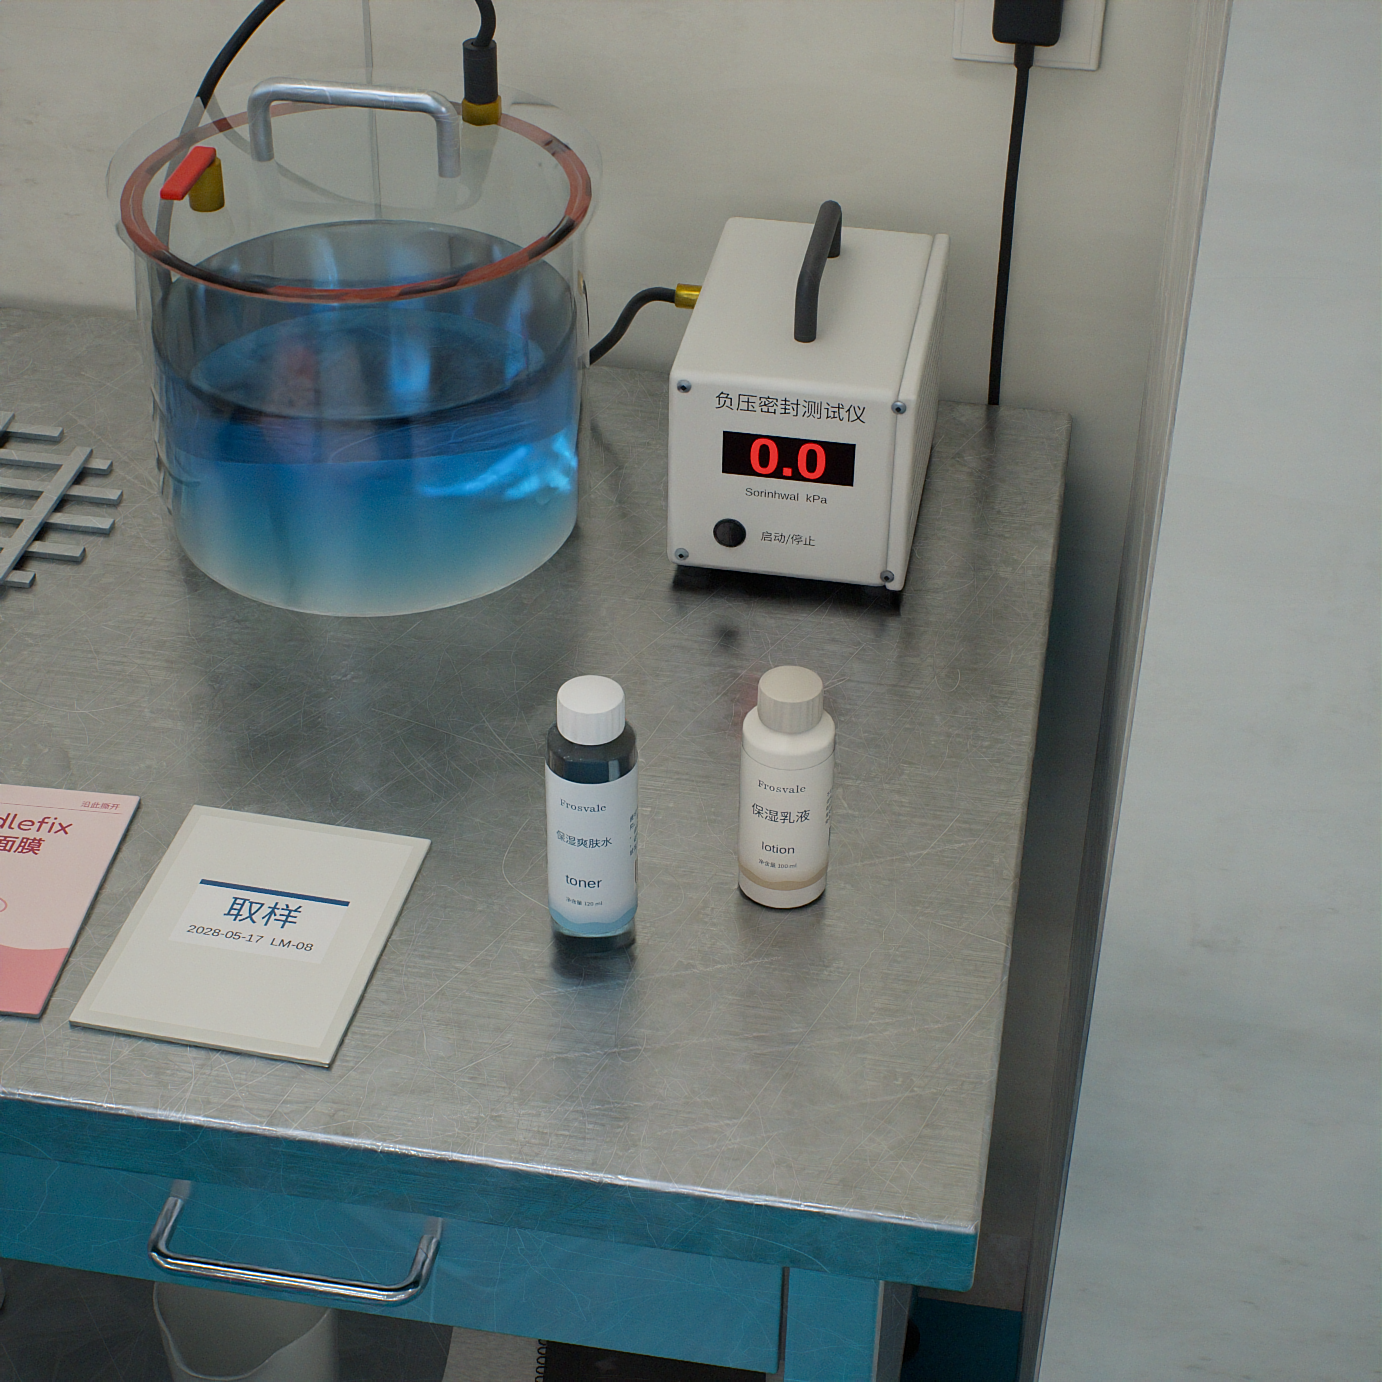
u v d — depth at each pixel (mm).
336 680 1353
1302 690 1153
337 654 1372
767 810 1179
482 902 1214
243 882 1217
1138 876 1229
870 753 1310
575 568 1441
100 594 1414
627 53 1537
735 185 1575
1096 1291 1397
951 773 1298
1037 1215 1877
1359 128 1000
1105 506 1660
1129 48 1483
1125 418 1621
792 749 1159
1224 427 1084
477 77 1379
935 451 1549
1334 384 1064
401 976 1172
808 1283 1150
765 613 1409
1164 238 1490
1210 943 1245
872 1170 1081
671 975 1176
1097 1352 1425
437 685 1351
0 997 1151
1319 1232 1344
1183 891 1230
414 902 1213
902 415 1349
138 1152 1116
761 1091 1118
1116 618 1602
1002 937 1200
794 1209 1067
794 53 1520
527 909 1211
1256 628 1139
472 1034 1143
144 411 1572
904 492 1375
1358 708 1154
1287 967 1246
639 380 1612
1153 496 1190
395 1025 1147
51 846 1235
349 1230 1183
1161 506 1135
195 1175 1118
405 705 1337
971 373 1621
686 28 1522
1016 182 1518
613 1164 1082
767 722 1162
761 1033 1146
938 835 1259
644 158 1575
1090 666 1733
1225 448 1090
